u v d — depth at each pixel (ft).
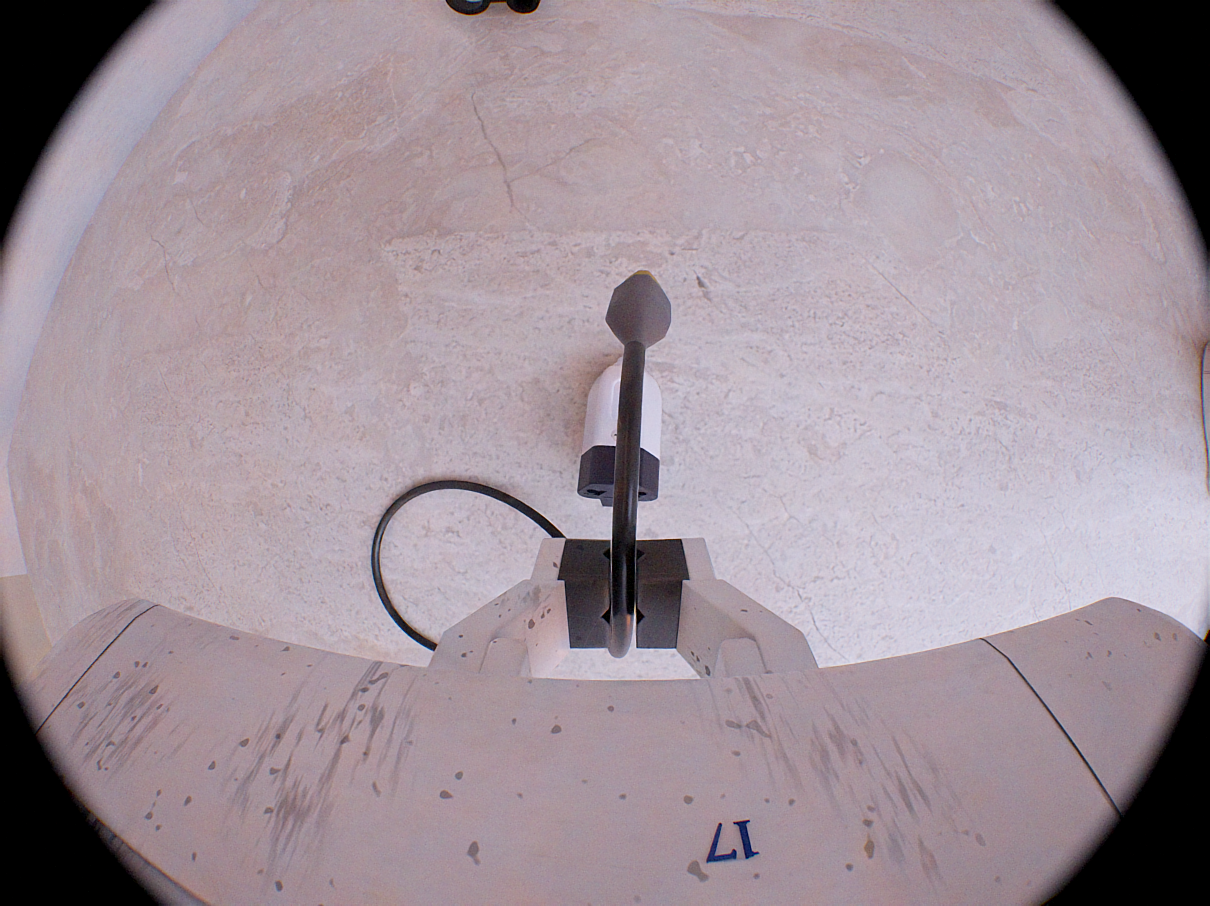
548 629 0.259
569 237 0.756
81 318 1.018
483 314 0.770
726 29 0.731
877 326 0.686
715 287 0.723
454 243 0.783
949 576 0.656
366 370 0.797
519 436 0.755
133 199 0.994
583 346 0.746
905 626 0.664
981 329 0.658
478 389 0.767
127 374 0.929
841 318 0.695
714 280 0.723
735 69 0.727
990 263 0.655
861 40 0.691
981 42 0.641
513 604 0.241
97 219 1.052
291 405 0.820
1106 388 0.605
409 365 0.785
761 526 0.703
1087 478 0.612
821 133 0.703
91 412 0.968
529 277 0.762
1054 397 0.630
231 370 0.850
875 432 0.683
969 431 0.659
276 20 0.939
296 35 0.906
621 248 0.744
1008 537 0.640
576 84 0.766
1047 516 0.627
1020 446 0.641
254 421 0.834
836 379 0.694
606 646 0.286
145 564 0.894
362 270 0.807
